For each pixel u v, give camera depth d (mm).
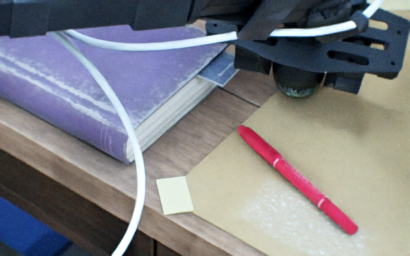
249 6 588
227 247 687
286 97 817
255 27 575
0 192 950
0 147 807
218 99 814
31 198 912
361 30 614
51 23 495
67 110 751
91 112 741
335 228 703
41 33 493
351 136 782
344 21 613
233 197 724
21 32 487
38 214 926
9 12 478
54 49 799
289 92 802
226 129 785
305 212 714
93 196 756
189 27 827
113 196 738
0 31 482
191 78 776
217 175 741
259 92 823
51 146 762
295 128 787
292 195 728
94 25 510
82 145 764
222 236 695
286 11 566
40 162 779
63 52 796
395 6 930
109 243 867
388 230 703
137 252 846
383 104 815
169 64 788
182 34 819
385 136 784
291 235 696
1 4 473
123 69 781
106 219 848
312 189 717
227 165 750
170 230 715
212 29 701
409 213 718
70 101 750
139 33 819
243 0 562
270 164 746
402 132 788
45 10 486
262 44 697
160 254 828
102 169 744
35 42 806
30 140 769
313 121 795
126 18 517
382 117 802
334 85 734
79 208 867
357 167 754
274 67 800
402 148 773
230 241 691
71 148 761
